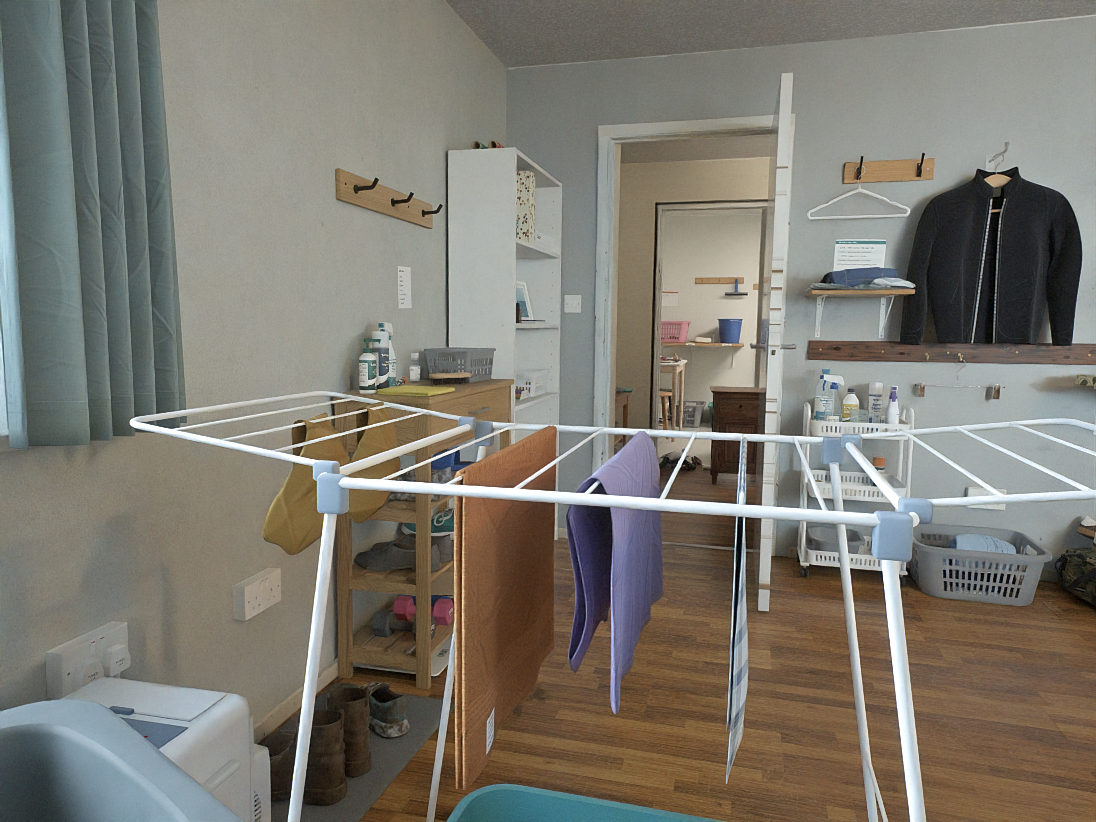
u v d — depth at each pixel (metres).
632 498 0.798
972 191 3.172
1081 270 3.225
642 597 1.125
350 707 1.811
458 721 0.940
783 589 3.184
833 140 3.412
